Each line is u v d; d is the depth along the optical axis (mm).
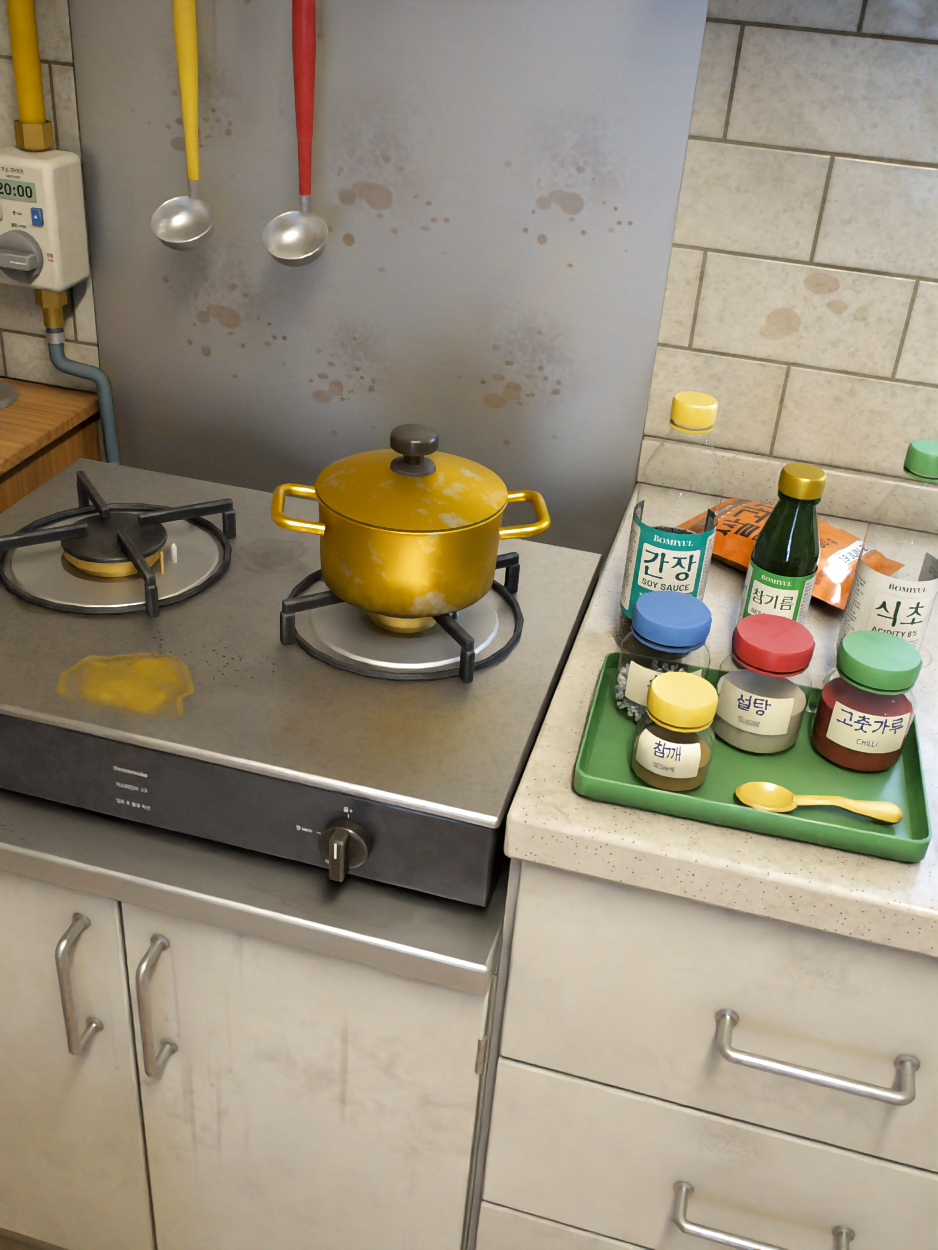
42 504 1271
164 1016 1079
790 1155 956
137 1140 1183
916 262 1156
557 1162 1034
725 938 868
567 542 1394
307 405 1397
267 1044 1060
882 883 807
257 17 1206
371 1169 1107
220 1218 1210
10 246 1293
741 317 1223
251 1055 1073
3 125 1332
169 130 1285
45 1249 1430
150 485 1327
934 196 1125
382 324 1326
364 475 1042
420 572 1015
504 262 1259
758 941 862
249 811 960
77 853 994
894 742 887
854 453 1259
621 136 1170
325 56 1207
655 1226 1041
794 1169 963
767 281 1200
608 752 904
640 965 902
